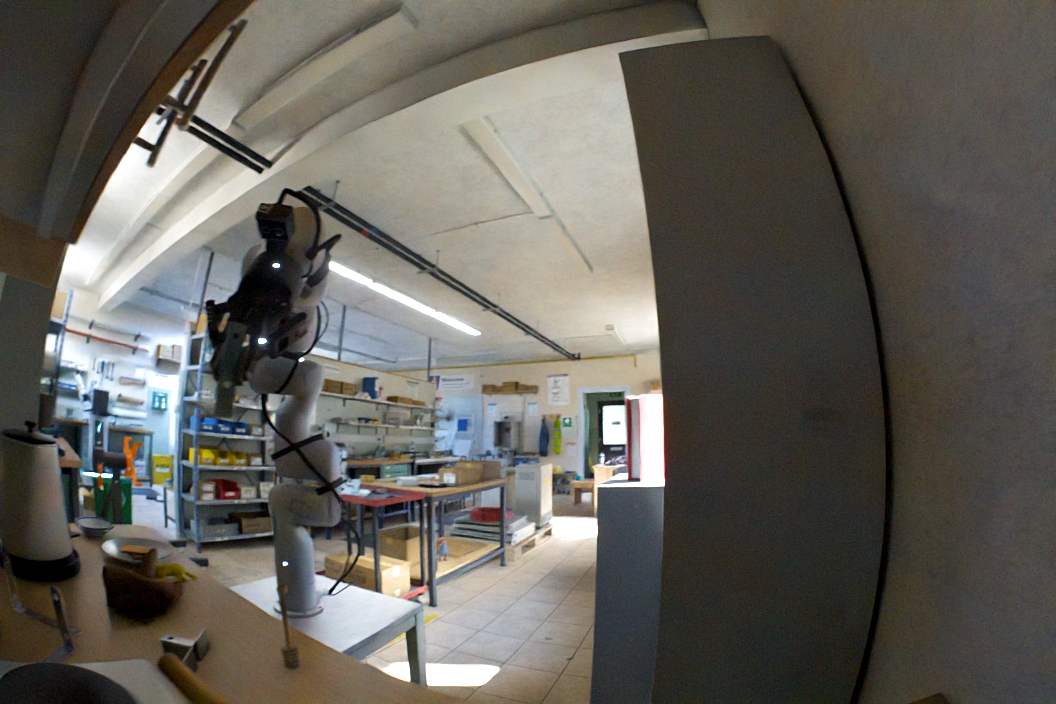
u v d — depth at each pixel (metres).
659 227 0.592
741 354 0.512
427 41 1.503
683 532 0.492
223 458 3.071
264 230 0.407
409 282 4.497
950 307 0.267
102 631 0.222
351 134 1.777
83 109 0.153
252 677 0.283
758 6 0.590
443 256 3.851
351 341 7.338
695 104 0.607
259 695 0.255
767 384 0.491
